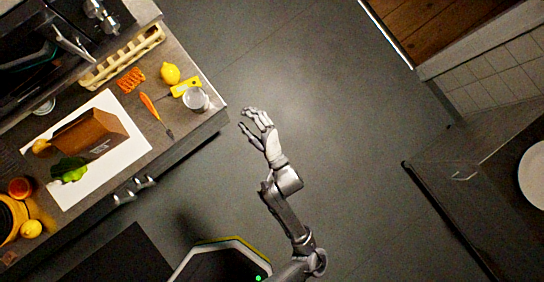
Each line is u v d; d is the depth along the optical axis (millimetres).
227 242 2095
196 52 2366
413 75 2414
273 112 2365
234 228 2316
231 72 2368
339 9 2418
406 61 2416
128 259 2276
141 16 1055
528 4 1441
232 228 2316
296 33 2398
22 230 1326
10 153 1395
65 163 1396
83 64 1041
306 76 2386
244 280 2045
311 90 2382
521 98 1786
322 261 1429
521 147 1490
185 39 2368
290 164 1298
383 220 2356
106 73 1368
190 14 2378
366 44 2413
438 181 2022
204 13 2382
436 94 2387
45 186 1398
